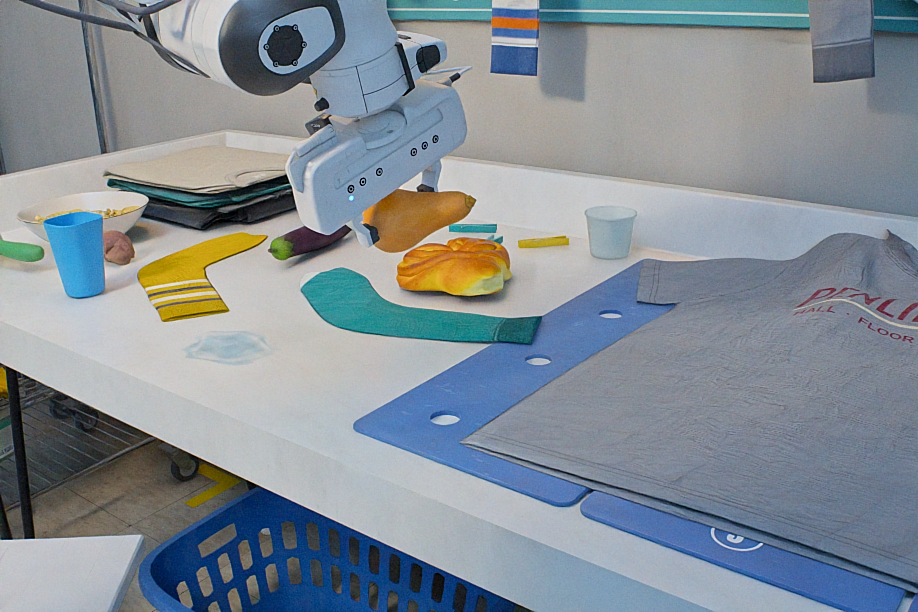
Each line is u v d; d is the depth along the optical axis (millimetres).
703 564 615
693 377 867
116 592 602
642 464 719
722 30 1238
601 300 1084
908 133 1132
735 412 797
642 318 1026
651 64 1317
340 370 930
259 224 1469
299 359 958
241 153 1652
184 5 745
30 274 1259
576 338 978
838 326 934
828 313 950
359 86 803
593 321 1022
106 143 2165
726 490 680
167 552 1581
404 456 764
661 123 1335
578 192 1364
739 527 642
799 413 791
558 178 1388
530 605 663
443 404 841
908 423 768
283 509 1774
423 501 707
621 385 855
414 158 904
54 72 2303
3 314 1111
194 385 905
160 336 1029
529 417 803
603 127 1396
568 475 715
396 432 793
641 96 1342
